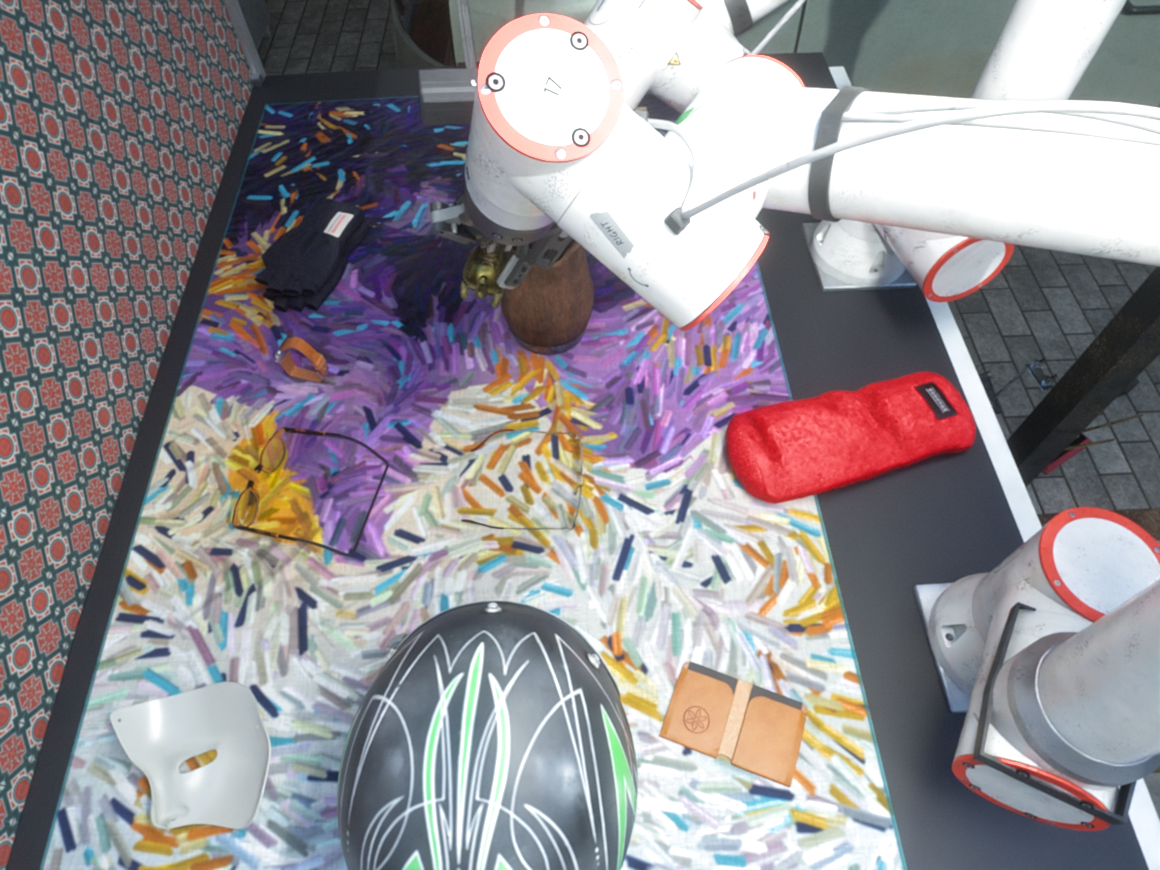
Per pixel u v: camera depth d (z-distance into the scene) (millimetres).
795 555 873
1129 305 1209
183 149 1134
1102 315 2269
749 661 807
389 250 1158
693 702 779
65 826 723
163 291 1061
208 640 826
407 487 929
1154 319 1157
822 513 904
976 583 771
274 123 1343
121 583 863
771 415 919
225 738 762
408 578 864
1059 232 393
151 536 896
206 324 1081
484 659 555
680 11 597
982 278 925
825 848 708
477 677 543
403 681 558
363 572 868
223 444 967
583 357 1038
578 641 625
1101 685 467
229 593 856
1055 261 2402
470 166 471
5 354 747
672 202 407
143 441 972
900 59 1781
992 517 898
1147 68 1813
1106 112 291
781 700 781
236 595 854
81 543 853
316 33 3206
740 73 474
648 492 921
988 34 1735
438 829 499
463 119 545
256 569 872
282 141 1314
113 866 704
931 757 752
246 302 1103
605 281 1116
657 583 857
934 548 877
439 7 1976
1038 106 290
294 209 1214
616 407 991
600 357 1037
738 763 747
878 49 1759
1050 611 618
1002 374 2149
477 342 1055
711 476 932
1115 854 700
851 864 700
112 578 868
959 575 858
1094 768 513
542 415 985
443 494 923
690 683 790
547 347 1017
